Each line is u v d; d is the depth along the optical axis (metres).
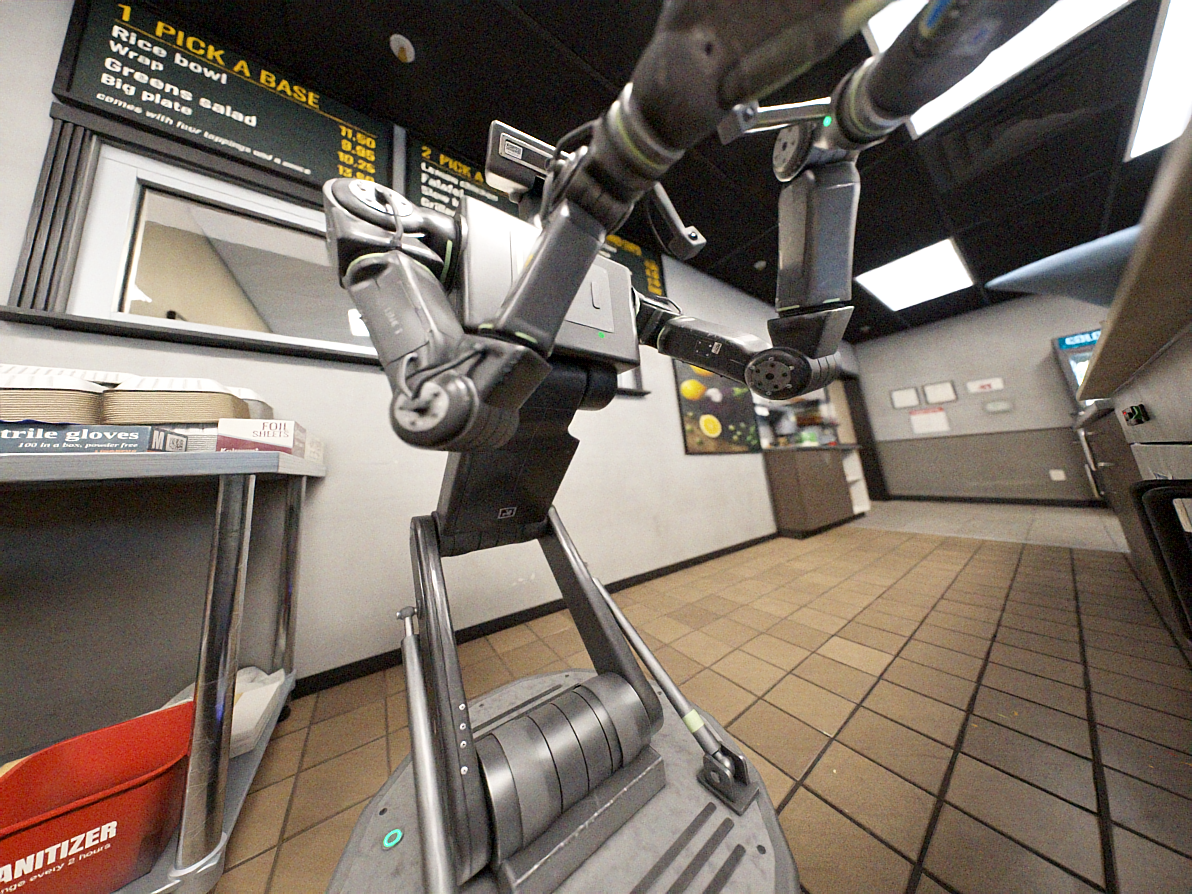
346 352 1.063
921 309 3.449
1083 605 1.182
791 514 2.388
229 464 0.483
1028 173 1.801
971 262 2.629
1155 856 0.460
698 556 1.905
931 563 1.709
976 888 0.436
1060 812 0.521
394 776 0.441
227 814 0.490
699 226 2.071
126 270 0.906
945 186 1.852
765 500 2.442
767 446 2.716
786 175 0.325
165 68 0.984
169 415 0.624
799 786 0.585
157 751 0.530
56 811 0.381
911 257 2.504
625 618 0.569
